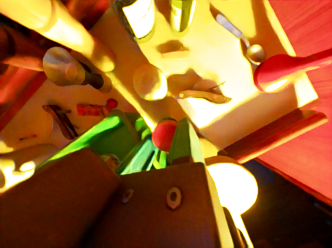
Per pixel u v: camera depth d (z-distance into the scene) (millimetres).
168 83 183
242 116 180
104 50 154
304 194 1093
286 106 169
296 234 1175
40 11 80
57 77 130
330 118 164
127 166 71
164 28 167
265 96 169
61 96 213
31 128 238
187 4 116
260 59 155
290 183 1087
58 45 162
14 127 243
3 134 252
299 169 291
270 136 153
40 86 214
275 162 373
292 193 1106
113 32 177
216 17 150
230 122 184
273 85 150
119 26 174
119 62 186
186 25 147
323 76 144
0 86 170
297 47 149
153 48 175
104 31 178
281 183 1098
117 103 186
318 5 115
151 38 172
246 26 154
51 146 233
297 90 163
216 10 154
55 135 234
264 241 1240
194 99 183
